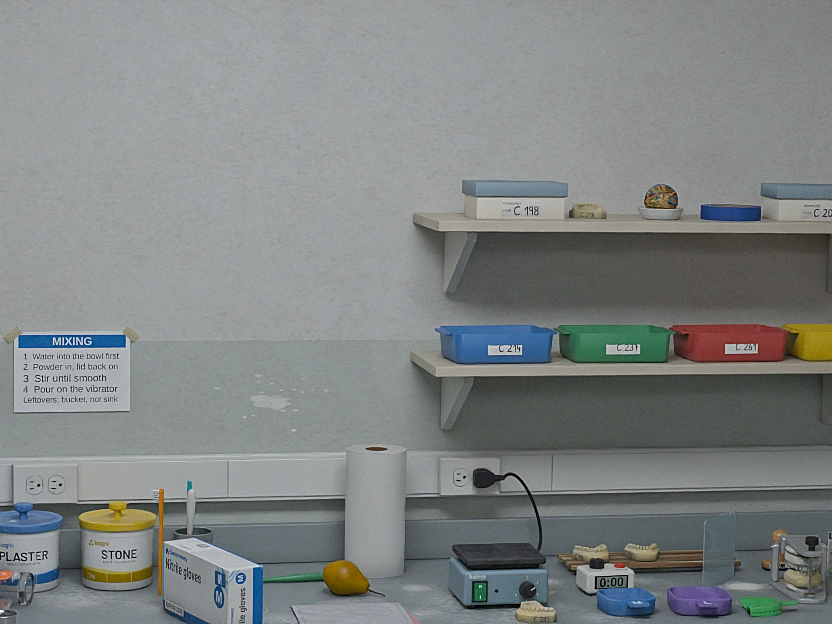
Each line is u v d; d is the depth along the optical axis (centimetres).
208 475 383.5
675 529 404.2
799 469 407.0
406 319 390.9
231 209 382.0
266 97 381.0
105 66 374.6
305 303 386.7
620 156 395.8
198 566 340.2
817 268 406.4
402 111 386.4
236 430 386.7
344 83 383.6
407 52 385.4
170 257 380.7
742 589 376.0
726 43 397.6
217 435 386.0
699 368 379.3
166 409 383.6
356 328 389.1
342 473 388.6
